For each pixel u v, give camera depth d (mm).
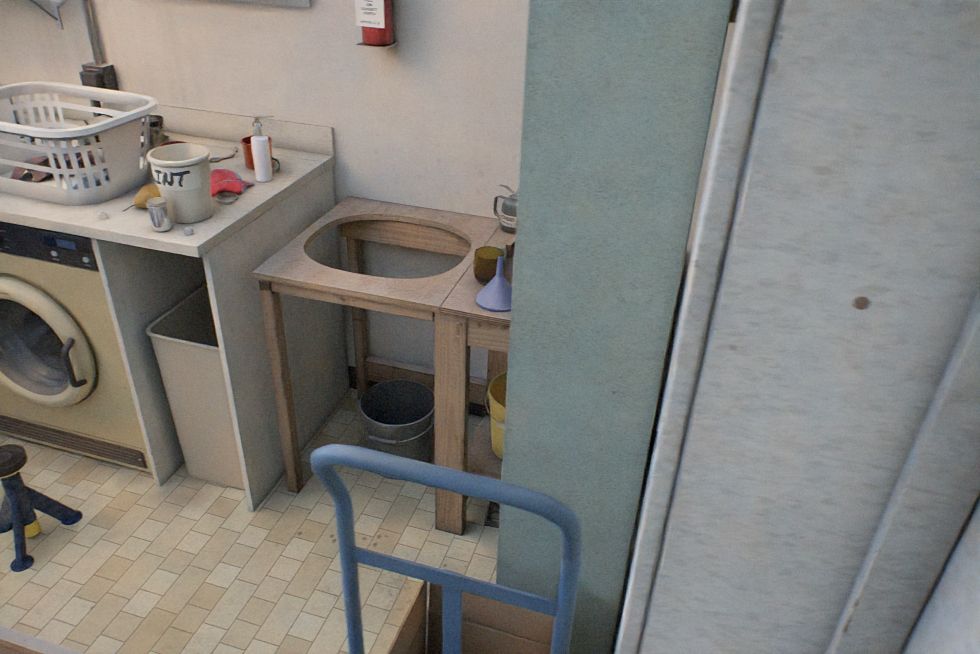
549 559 1453
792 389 414
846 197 356
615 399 1224
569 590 977
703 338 422
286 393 2228
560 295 1159
